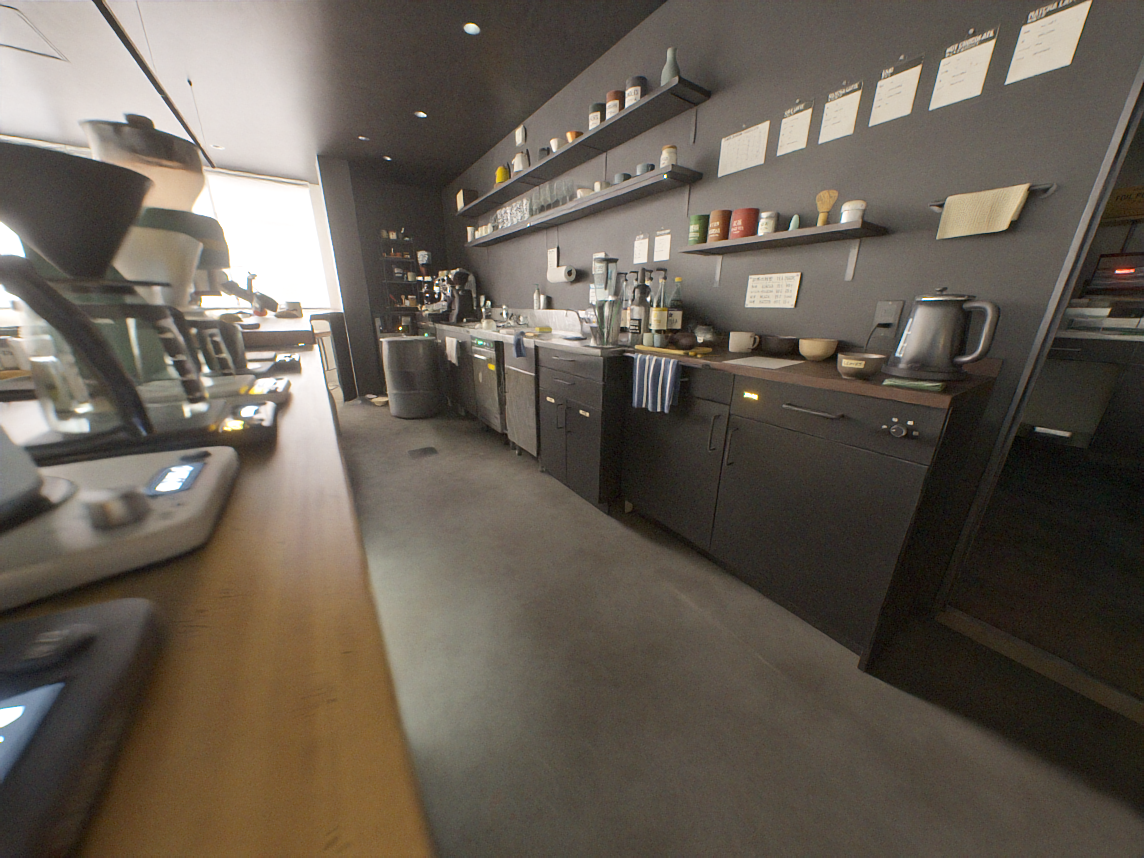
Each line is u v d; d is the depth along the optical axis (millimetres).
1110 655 1153
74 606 171
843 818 779
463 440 2924
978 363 1084
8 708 107
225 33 1950
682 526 1569
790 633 1220
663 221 1938
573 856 722
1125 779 848
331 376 5028
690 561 1560
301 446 365
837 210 1314
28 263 399
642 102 1669
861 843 743
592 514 1905
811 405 1071
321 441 378
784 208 1454
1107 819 781
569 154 2238
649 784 832
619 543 1674
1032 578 1479
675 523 1601
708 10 1570
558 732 932
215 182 3937
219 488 248
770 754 890
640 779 841
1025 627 1251
